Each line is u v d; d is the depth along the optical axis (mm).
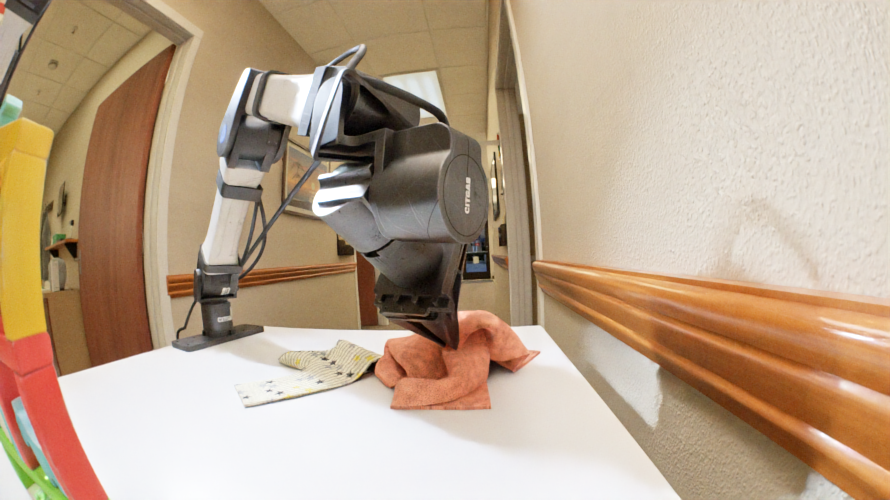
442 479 166
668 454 243
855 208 57
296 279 2200
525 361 373
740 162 162
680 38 191
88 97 1266
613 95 372
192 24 922
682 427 230
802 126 90
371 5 1745
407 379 284
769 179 133
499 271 3368
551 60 643
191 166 1172
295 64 2056
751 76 123
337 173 214
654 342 294
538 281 1023
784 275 124
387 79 2875
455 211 181
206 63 1132
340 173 211
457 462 184
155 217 967
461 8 1862
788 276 120
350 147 211
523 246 2088
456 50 2443
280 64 1850
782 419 95
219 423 204
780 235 128
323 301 2631
